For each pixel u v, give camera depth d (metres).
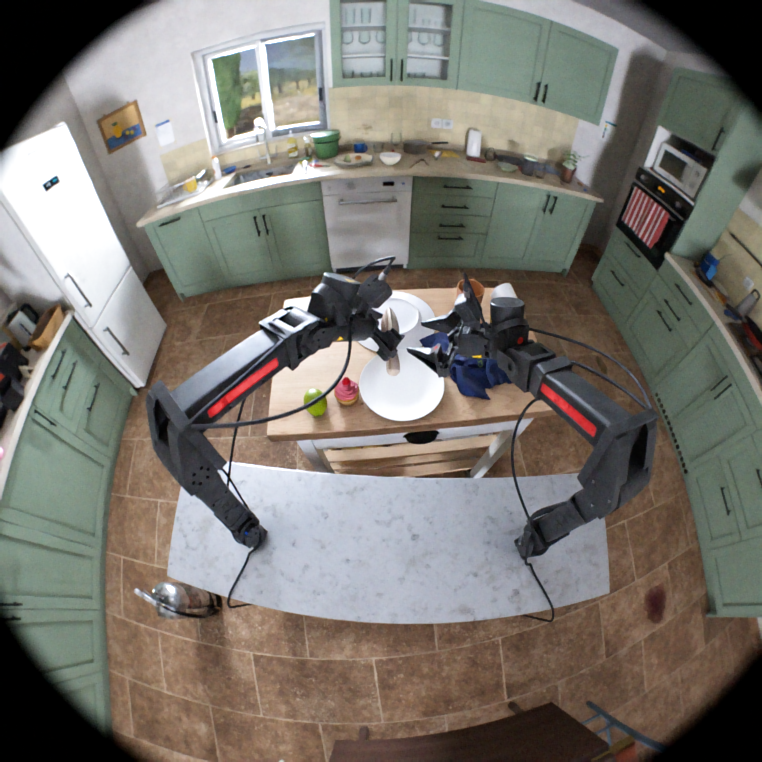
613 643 0.982
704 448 1.280
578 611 1.136
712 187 0.923
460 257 2.357
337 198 1.815
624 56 1.012
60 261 0.874
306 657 1.043
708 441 1.249
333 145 1.771
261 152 1.845
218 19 0.800
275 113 1.618
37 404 0.823
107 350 1.422
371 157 1.725
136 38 0.682
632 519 1.389
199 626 1.050
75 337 1.133
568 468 1.594
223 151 1.793
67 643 0.560
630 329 2.013
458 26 0.946
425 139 1.943
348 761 0.485
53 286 0.903
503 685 0.946
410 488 0.689
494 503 0.668
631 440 0.307
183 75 1.070
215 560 0.567
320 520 0.643
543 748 0.415
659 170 1.300
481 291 0.930
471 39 1.026
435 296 1.031
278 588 0.550
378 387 0.824
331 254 2.199
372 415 0.789
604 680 0.855
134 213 1.909
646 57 0.948
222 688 0.861
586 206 1.913
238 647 1.024
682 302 1.412
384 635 1.134
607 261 2.143
